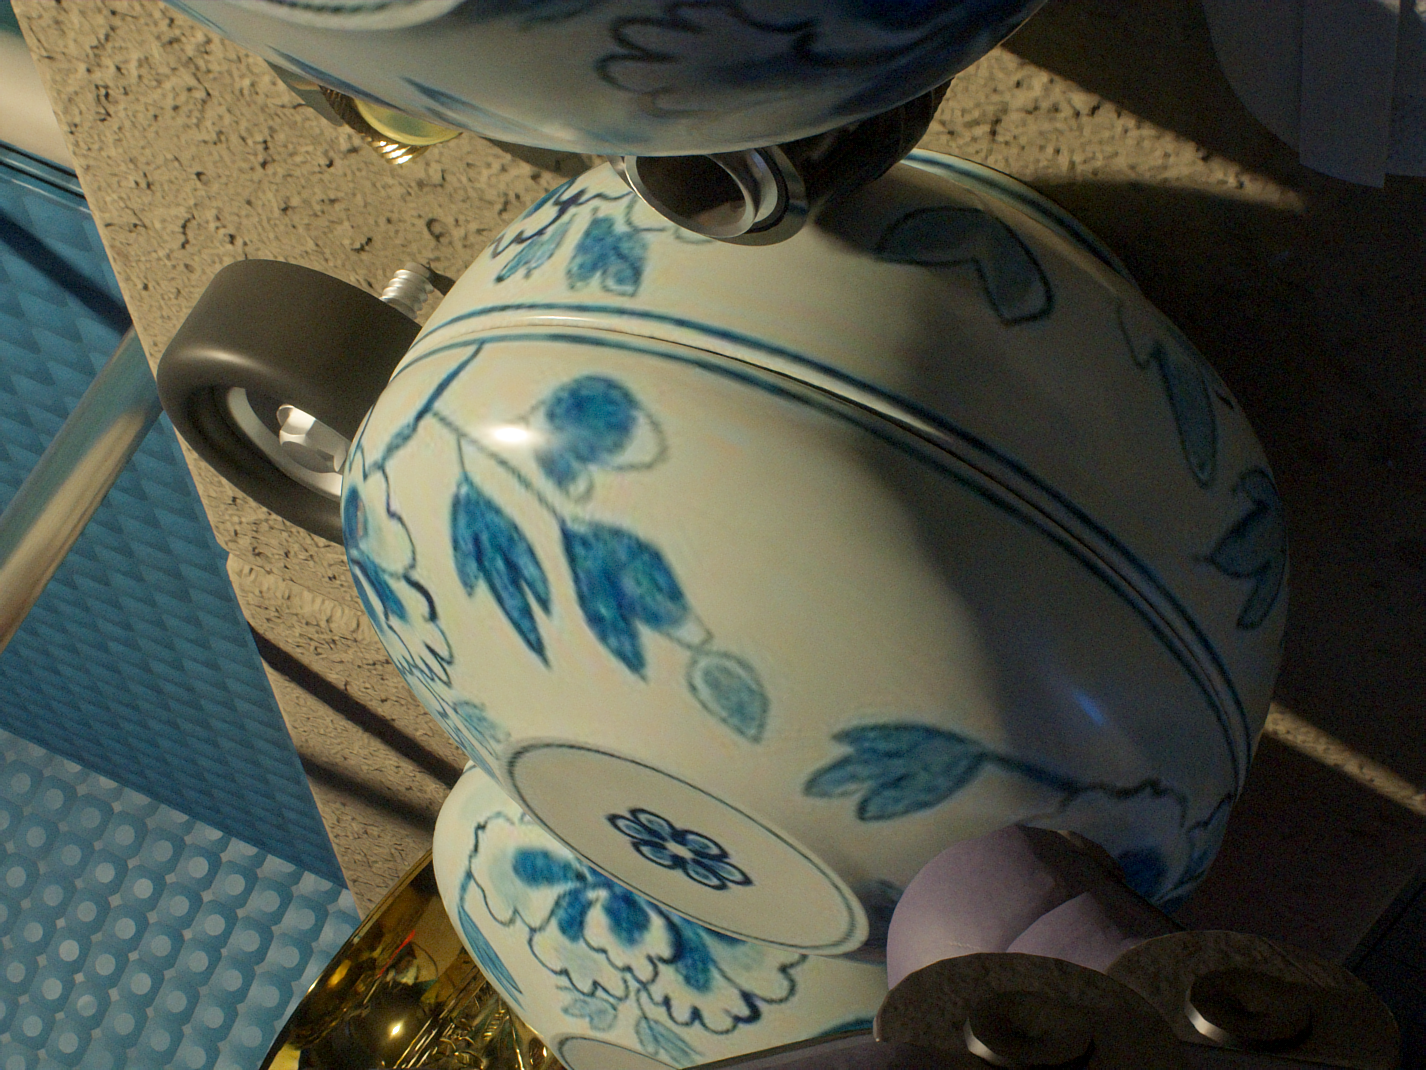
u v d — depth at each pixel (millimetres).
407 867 781
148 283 492
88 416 637
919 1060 80
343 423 394
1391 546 371
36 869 1267
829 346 281
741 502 275
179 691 1078
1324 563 383
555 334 293
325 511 437
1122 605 284
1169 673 288
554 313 295
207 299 409
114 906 1258
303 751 723
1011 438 281
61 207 710
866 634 277
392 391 313
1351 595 388
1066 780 287
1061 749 284
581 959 421
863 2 178
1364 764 434
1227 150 311
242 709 1058
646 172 278
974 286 288
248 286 403
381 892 823
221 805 1215
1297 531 379
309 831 1181
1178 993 96
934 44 186
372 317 398
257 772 1133
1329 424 351
